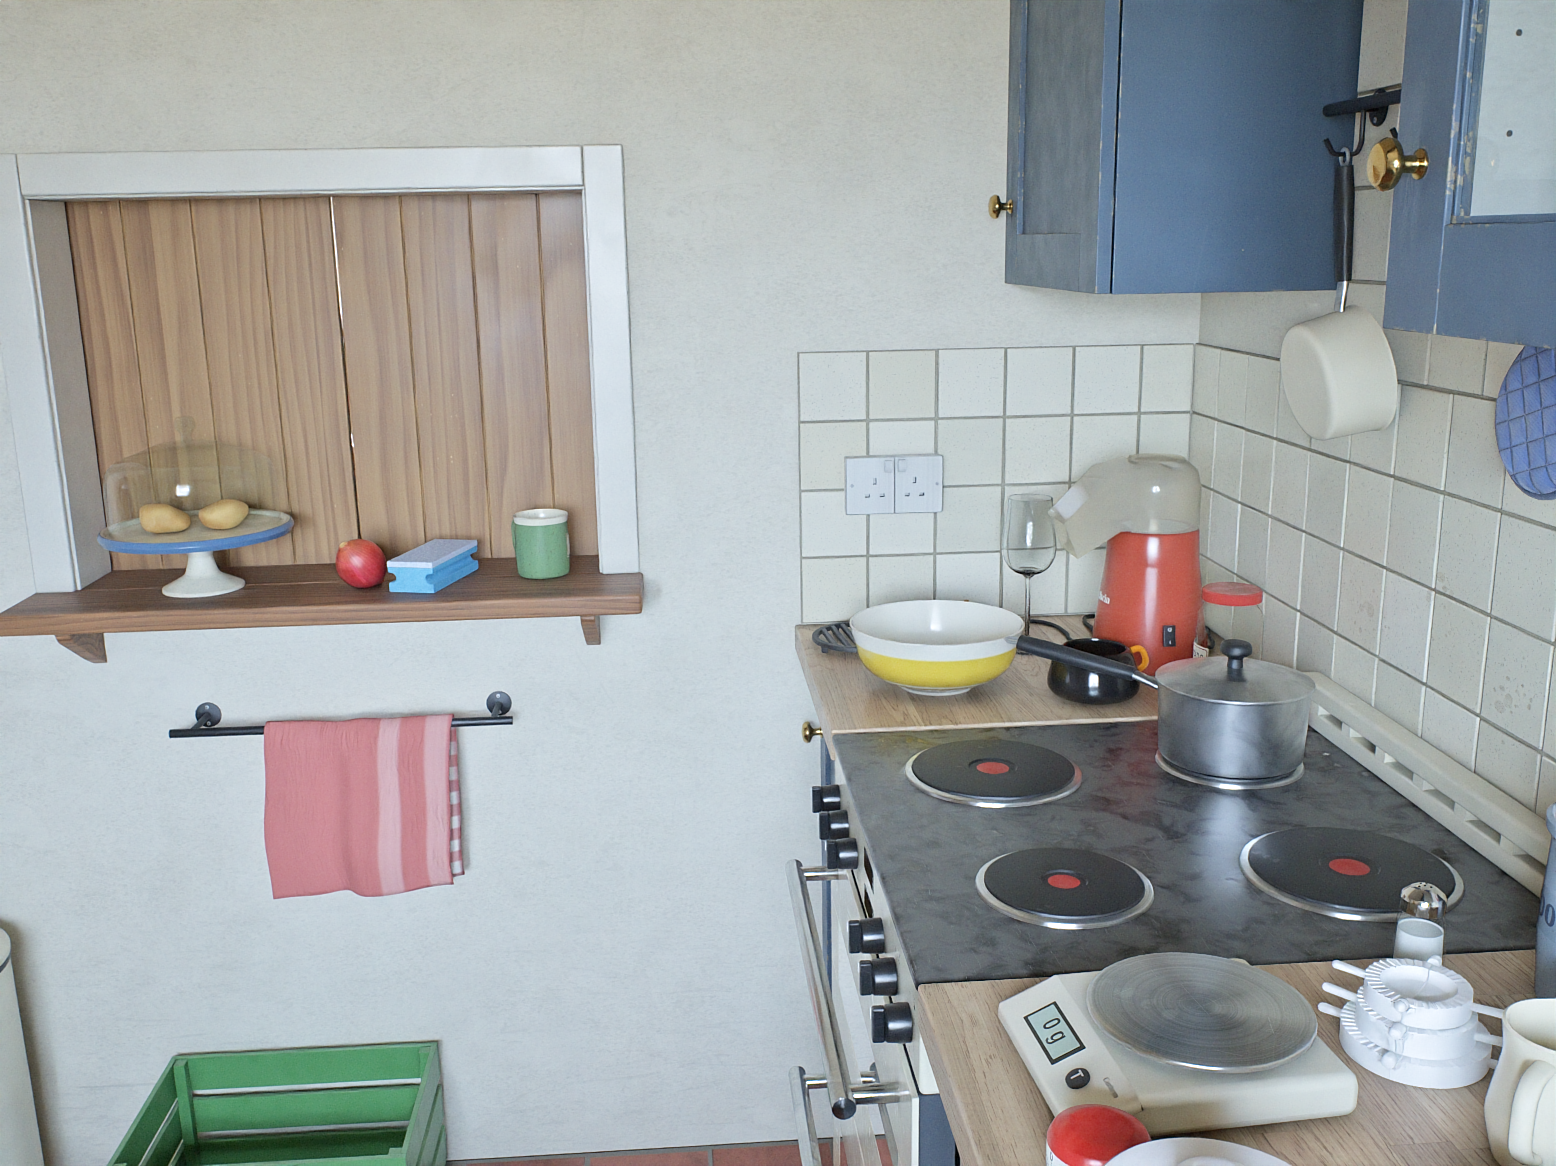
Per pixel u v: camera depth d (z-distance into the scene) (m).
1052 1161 0.841
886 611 1.965
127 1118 2.316
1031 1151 0.921
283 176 1.980
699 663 2.207
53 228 2.054
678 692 2.216
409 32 1.963
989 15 2.015
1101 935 1.209
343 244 2.150
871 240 2.076
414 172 1.992
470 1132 2.368
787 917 2.319
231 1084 2.273
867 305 2.098
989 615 1.946
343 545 2.040
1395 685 1.574
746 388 2.113
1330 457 1.720
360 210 2.141
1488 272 0.861
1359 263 1.624
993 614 1.941
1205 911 1.248
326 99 1.976
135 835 2.204
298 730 2.083
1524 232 0.824
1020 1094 0.983
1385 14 1.544
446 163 1.992
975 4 2.010
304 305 2.167
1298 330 1.554
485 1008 2.317
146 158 1.961
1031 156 1.949
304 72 1.965
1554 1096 0.857
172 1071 2.237
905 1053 1.235
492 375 2.212
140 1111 2.117
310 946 2.269
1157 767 1.588
